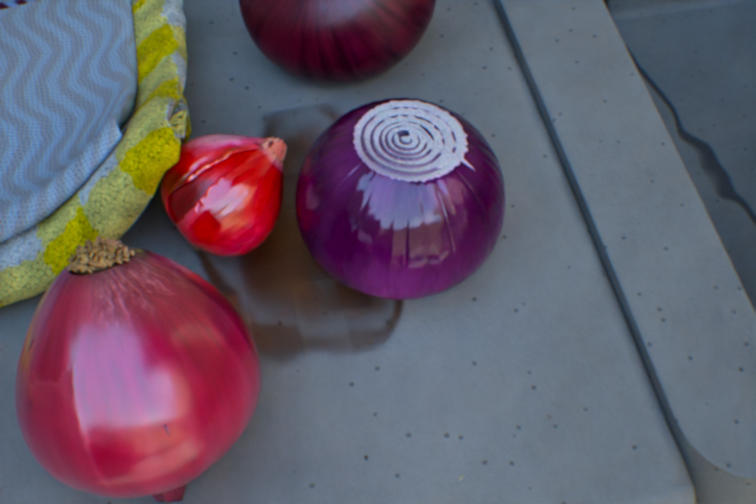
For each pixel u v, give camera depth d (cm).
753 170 81.9
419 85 52.1
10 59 50.2
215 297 38.7
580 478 41.5
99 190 43.3
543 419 42.8
